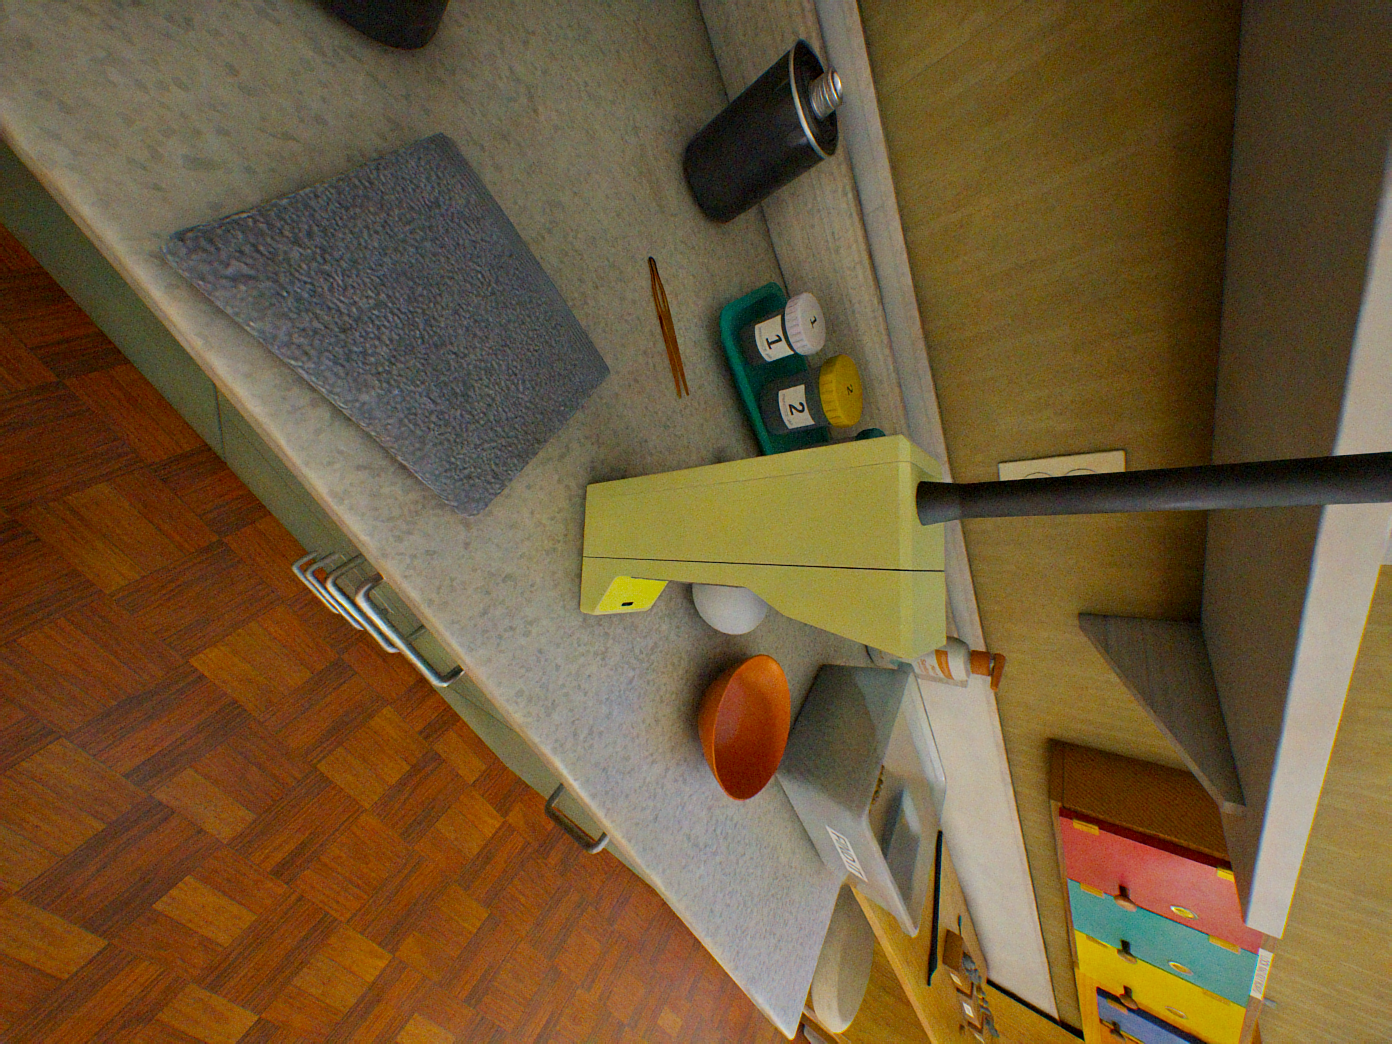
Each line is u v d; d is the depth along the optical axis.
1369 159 0.177
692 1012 1.620
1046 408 0.492
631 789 0.336
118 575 0.709
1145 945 0.723
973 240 0.447
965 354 0.506
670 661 0.372
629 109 0.361
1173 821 0.604
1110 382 0.449
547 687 0.289
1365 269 0.183
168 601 0.746
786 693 0.424
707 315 0.426
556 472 0.299
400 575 0.231
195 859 0.757
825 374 0.418
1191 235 0.368
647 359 0.365
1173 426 0.441
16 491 0.645
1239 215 0.325
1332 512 0.227
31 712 0.647
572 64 0.322
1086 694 0.664
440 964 1.024
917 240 0.473
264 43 0.199
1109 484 0.132
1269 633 0.309
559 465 0.301
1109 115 0.357
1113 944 0.770
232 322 0.188
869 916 0.775
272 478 0.491
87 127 0.163
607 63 0.346
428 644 0.542
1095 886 0.711
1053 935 1.092
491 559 0.265
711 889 0.398
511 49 0.287
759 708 0.430
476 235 0.244
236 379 0.189
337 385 0.199
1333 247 0.206
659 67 0.389
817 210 0.472
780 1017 0.471
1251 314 0.311
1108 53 0.341
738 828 0.431
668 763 0.365
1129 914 0.702
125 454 0.719
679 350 0.394
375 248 0.210
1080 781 0.683
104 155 0.165
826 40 0.420
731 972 0.422
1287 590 0.276
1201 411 0.423
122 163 0.168
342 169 0.219
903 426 0.551
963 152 0.416
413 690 1.005
